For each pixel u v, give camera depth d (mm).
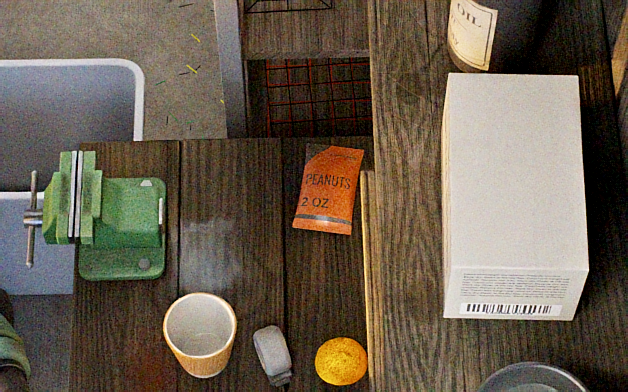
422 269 1576
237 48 2655
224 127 3666
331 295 2512
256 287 2517
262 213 2576
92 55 3754
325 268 2533
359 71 3145
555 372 1444
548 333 1545
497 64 1641
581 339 1542
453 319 1551
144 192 2512
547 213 1480
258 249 2547
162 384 2445
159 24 3793
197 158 2622
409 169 1626
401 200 1610
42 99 3248
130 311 2499
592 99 1663
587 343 1540
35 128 3338
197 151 2628
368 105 3110
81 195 2452
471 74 1547
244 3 2780
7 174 3489
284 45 2745
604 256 1582
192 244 2551
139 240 2505
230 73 2720
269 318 2493
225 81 2742
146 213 2496
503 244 1465
